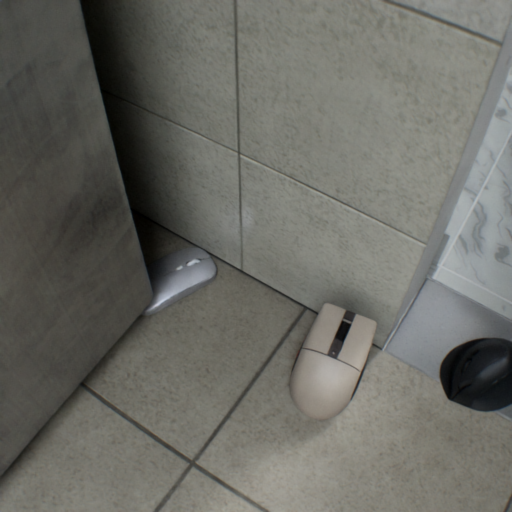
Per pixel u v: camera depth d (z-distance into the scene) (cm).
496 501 53.7
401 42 34.9
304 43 39.6
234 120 50.4
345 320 57.5
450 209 52.8
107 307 54.5
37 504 54.0
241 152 53.1
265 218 58.7
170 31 46.6
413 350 63.8
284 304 67.4
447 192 41.9
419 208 44.8
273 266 64.7
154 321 66.2
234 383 61.9
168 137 58.3
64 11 32.5
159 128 58.1
